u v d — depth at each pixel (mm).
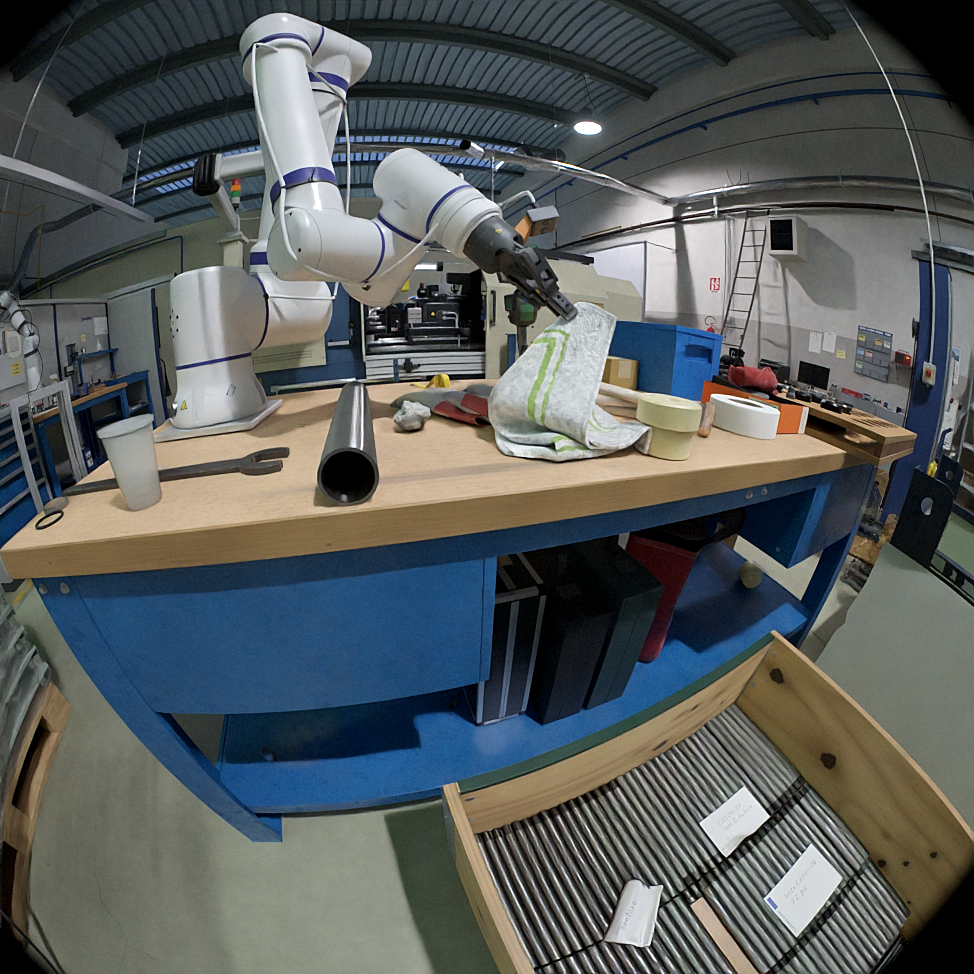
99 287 3412
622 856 461
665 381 901
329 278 433
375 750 716
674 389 888
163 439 560
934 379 1044
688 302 6025
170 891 383
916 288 1800
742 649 914
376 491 364
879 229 1978
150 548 284
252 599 351
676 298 6297
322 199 377
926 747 259
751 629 982
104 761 644
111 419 2866
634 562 760
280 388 2103
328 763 673
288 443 517
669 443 445
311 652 398
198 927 325
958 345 1425
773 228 3496
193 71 2782
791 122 2313
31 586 1263
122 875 350
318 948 378
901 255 1824
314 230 368
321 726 760
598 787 627
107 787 572
